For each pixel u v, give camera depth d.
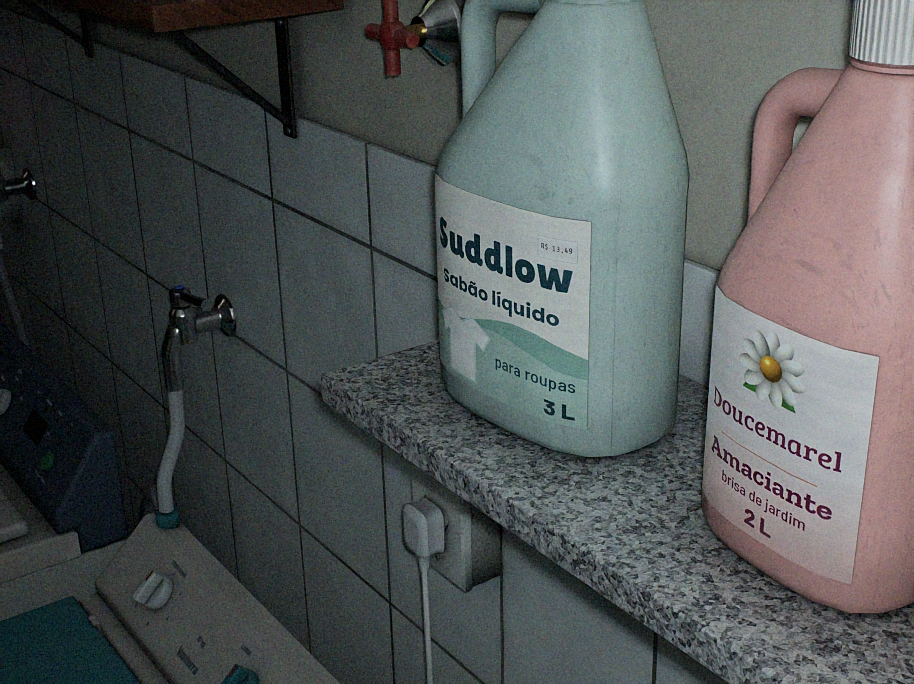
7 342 1.984
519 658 1.176
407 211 1.144
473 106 0.780
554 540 0.710
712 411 0.676
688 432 0.811
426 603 1.176
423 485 1.157
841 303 0.575
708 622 0.627
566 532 0.705
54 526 1.711
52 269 2.120
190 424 1.753
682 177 0.735
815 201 0.581
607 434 0.771
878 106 0.551
